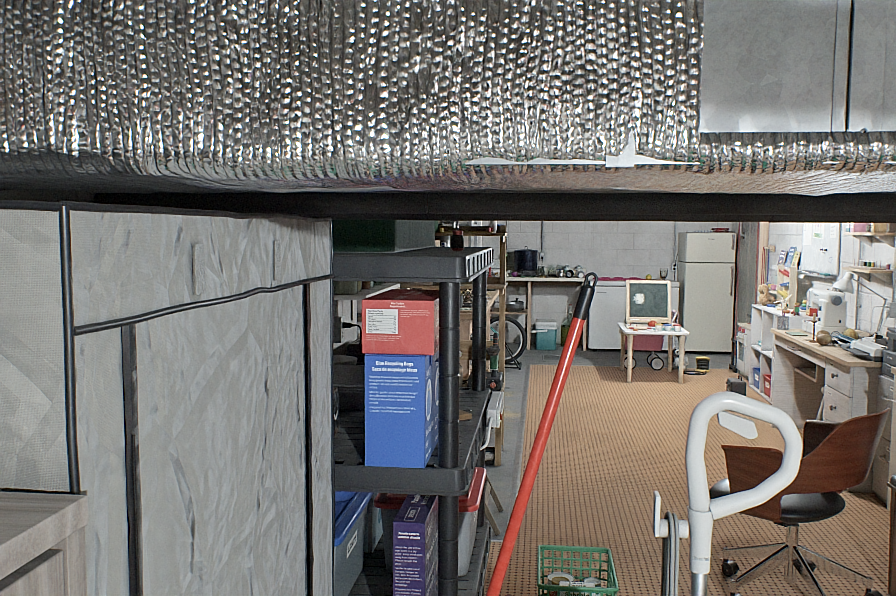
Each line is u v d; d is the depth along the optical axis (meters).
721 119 0.704
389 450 1.724
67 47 0.750
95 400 0.736
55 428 0.700
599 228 10.419
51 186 0.994
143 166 0.761
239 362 1.089
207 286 0.975
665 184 0.943
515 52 0.708
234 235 1.059
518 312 10.087
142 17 0.742
